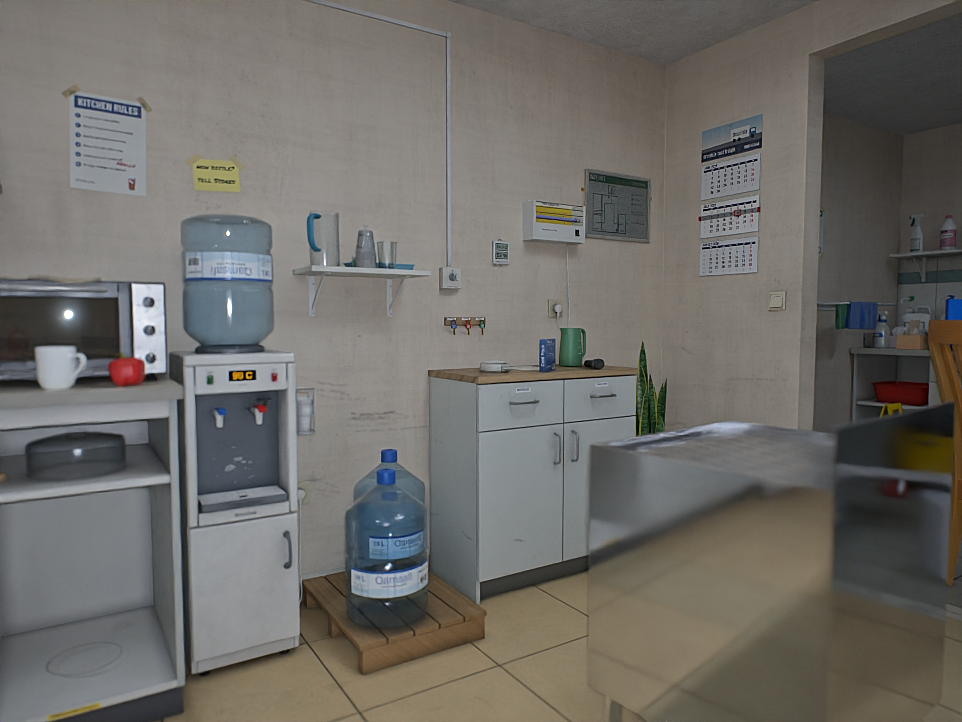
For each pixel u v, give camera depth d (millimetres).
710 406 3213
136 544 2155
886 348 4286
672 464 1394
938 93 3794
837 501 1147
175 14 2160
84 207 2054
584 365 2983
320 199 2450
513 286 2937
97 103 2056
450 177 2724
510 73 2869
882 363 4607
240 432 2073
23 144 1963
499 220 2879
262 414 2106
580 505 2686
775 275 2896
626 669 1515
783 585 1214
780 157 2857
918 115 4202
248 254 1972
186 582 1969
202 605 1927
